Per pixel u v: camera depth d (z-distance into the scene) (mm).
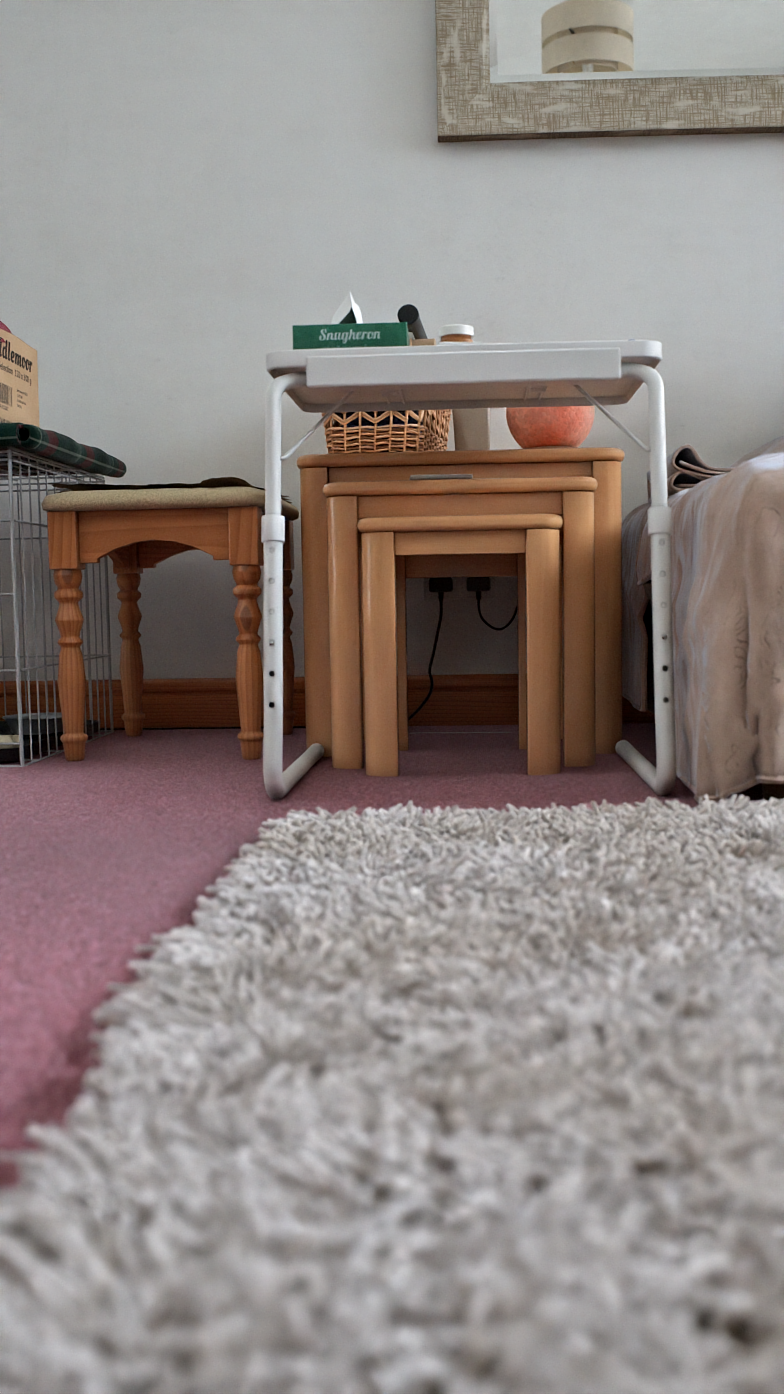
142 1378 376
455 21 2359
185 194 2465
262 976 791
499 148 2421
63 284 2496
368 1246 446
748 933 865
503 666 2512
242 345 2486
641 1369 376
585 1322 396
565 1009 702
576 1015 697
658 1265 432
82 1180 502
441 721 2514
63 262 2492
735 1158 518
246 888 1032
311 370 1624
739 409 2439
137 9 2438
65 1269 442
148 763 2003
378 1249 453
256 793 1672
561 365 1603
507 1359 378
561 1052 642
